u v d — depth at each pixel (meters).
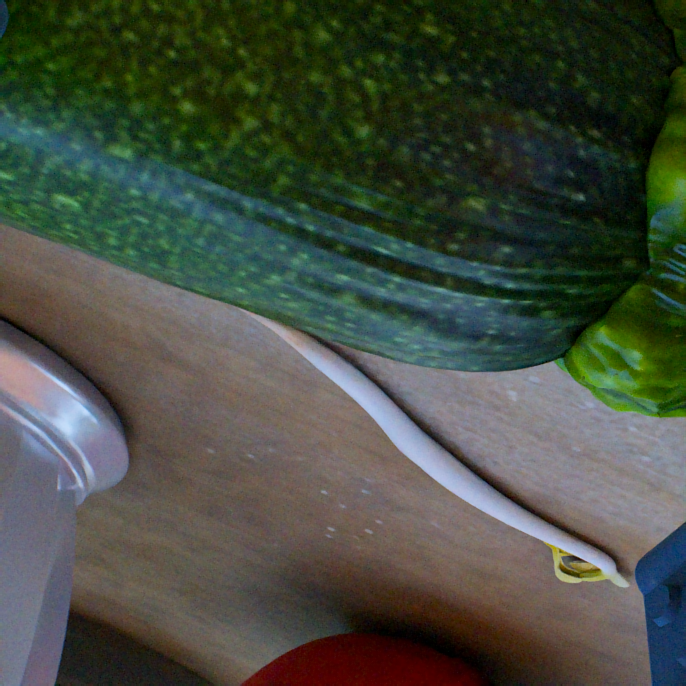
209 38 0.099
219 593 0.288
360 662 0.260
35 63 0.097
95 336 0.213
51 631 0.219
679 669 0.117
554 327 0.116
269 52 0.100
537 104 0.106
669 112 0.111
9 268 0.203
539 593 0.245
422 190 0.106
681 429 0.190
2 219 0.108
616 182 0.110
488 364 0.119
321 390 0.207
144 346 0.211
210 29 0.099
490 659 0.276
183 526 0.264
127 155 0.101
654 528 0.214
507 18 0.106
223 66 0.100
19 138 0.100
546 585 0.241
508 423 0.201
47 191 0.104
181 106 0.100
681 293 0.116
